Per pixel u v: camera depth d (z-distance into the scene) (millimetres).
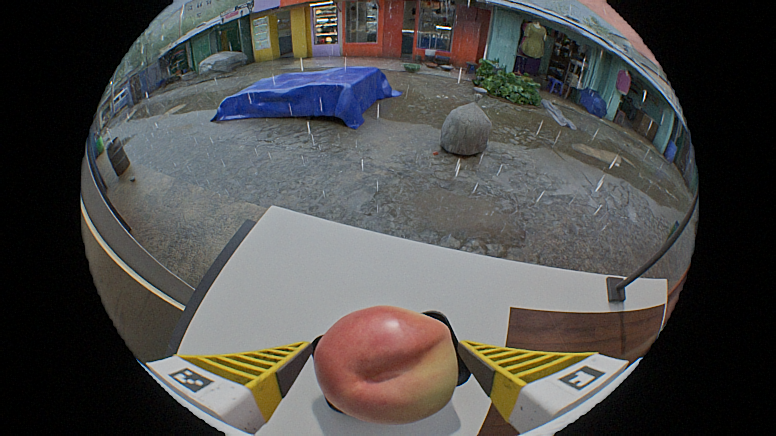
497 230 1562
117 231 300
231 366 57
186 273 1142
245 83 4429
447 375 86
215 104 3504
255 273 338
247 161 2056
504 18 3625
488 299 322
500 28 3875
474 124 1959
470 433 156
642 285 289
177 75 8295
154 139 2652
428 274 356
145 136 2834
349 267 361
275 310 297
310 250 380
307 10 5139
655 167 2761
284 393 59
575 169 2207
